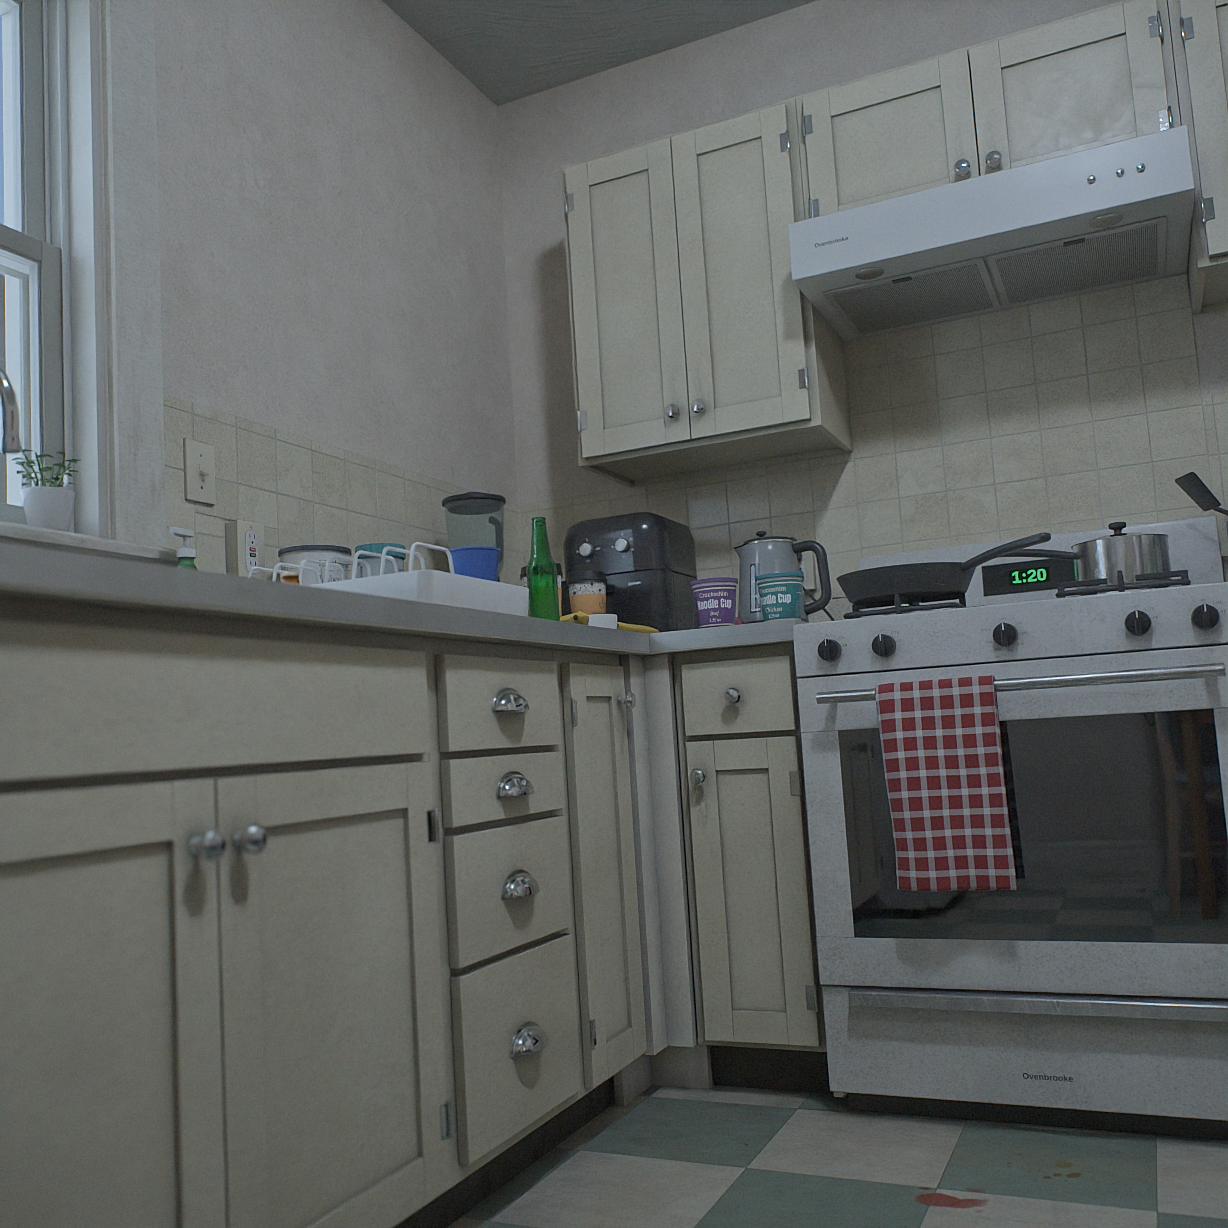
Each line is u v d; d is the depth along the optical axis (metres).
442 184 2.988
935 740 1.966
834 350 2.722
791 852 2.190
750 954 2.220
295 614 1.351
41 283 1.910
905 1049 2.031
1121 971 1.883
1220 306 2.475
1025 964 1.946
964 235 2.266
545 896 1.887
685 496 2.980
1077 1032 1.915
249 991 1.266
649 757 2.323
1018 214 2.224
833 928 2.088
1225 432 2.458
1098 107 2.314
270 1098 1.290
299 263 2.426
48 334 1.910
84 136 1.961
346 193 2.602
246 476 2.211
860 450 2.792
